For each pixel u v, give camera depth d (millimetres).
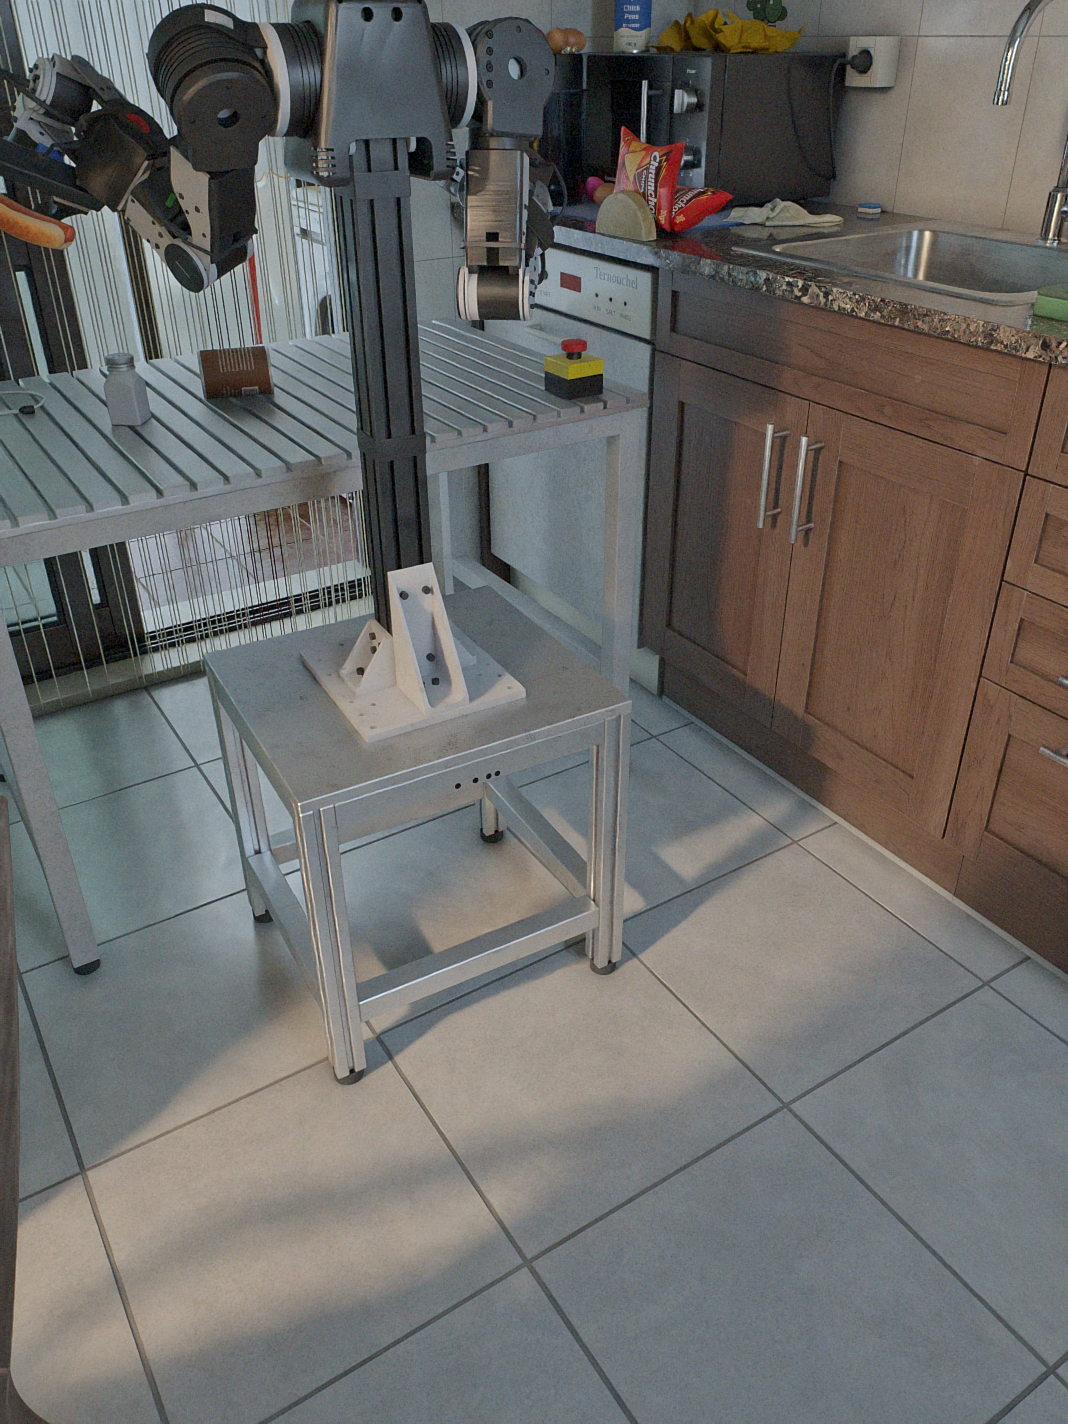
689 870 1869
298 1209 1334
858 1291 1244
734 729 2164
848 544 1693
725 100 1987
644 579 2195
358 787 1272
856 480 1643
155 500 1406
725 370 1803
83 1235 1307
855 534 1675
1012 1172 1373
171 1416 1135
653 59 2062
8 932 646
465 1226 1314
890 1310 1225
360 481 1564
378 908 1792
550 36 2065
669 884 1838
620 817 1518
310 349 2019
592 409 1719
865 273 1580
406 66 1086
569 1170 1378
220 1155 1399
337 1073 1469
